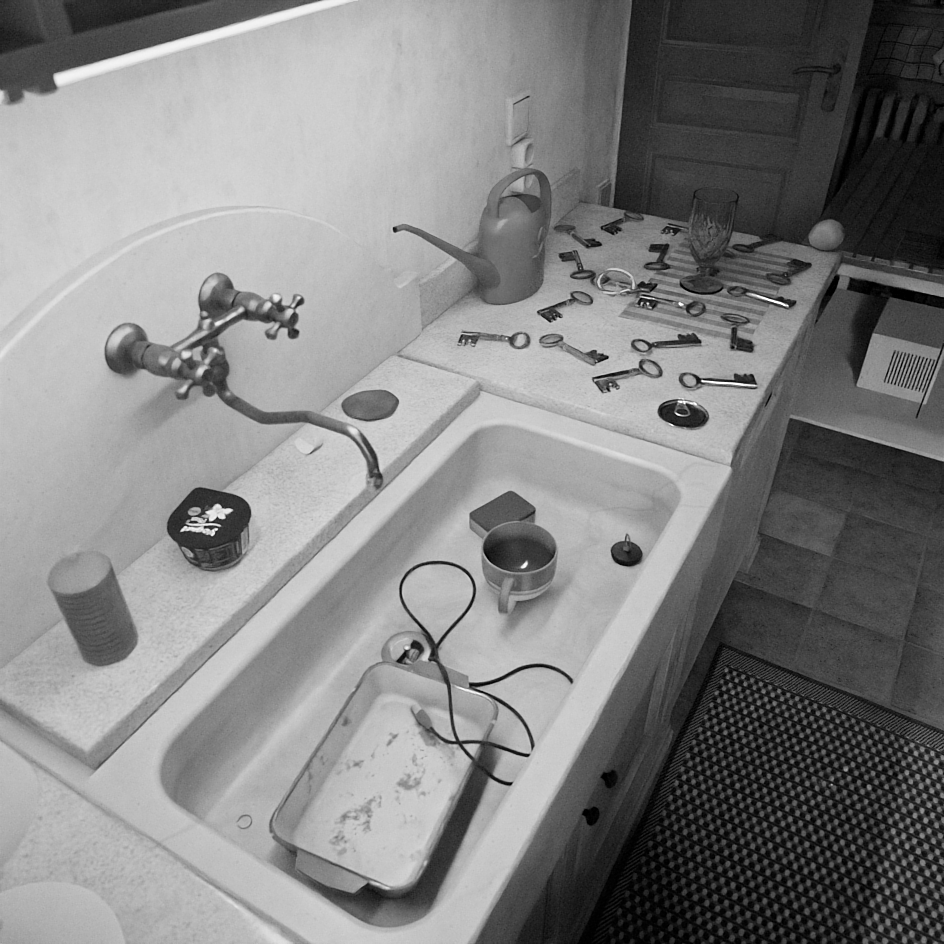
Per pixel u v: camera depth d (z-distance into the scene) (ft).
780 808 5.874
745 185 9.647
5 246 2.809
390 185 4.604
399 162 4.611
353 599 3.930
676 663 5.393
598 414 4.529
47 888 2.518
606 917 5.319
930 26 10.171
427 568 4.312
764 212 9.733
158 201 3.297
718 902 5.379
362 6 3.966
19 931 2.420
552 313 5.337
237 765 3.422
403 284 4.851
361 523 3.964
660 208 10.210
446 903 2.595
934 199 7.943
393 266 4.874
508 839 2.752
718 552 5.656
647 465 4.290
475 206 5.488
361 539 3.883
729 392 4.653
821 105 8.841
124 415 3.353
